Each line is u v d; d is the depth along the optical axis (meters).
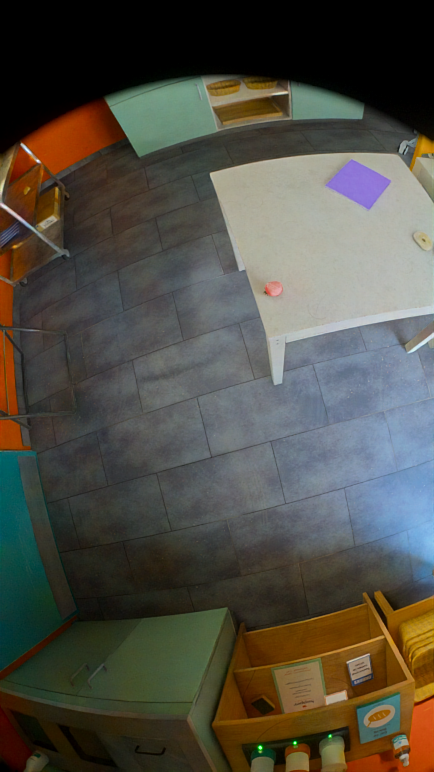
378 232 0.816
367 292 0.835
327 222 0.842
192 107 1.233
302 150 1.532
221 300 1.654
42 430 1.843
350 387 1.567
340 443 1.583
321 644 1.499
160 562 1.741
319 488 1.605
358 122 1.433
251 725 0.852
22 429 1.803
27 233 1.324
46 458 1.842
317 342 1.585
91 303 1.774
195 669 1.069
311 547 1.617
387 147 1.419
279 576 1.645
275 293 0.846
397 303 0.821
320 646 1.500
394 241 0.809
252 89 1.184
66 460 1.817
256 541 1.659
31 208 1.331
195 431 1.692
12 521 1.497
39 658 1.260
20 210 1.347
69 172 1.808
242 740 0.858
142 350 1.727
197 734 0.789
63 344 1.809
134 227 1.724
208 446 1.684
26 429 1.843
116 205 1.744
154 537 1.742
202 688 0.969
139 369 1.731
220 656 1.259
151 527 1.743
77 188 1.799
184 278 1.681
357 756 0.794
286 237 0.866
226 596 1.690
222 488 1.678
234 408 1.659
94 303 1.771
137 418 1.739
